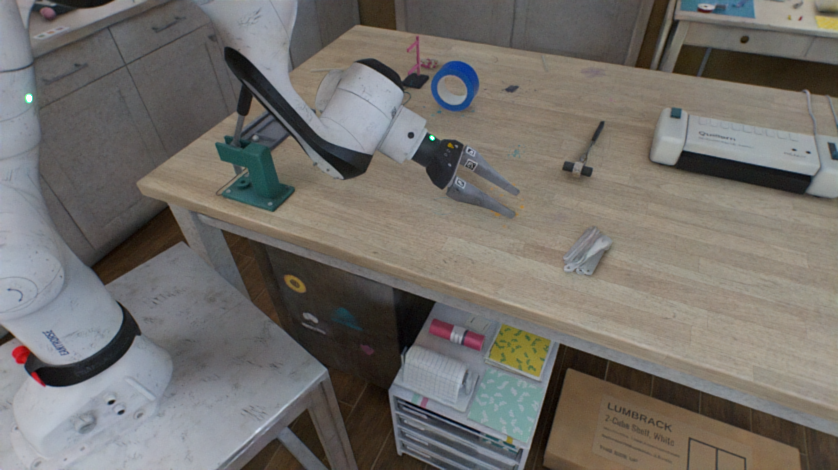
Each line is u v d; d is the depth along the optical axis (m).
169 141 2.256
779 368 0.720
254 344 0.819
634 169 1.080
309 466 1.373
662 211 0.977
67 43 1.724
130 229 2.279
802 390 0.695
